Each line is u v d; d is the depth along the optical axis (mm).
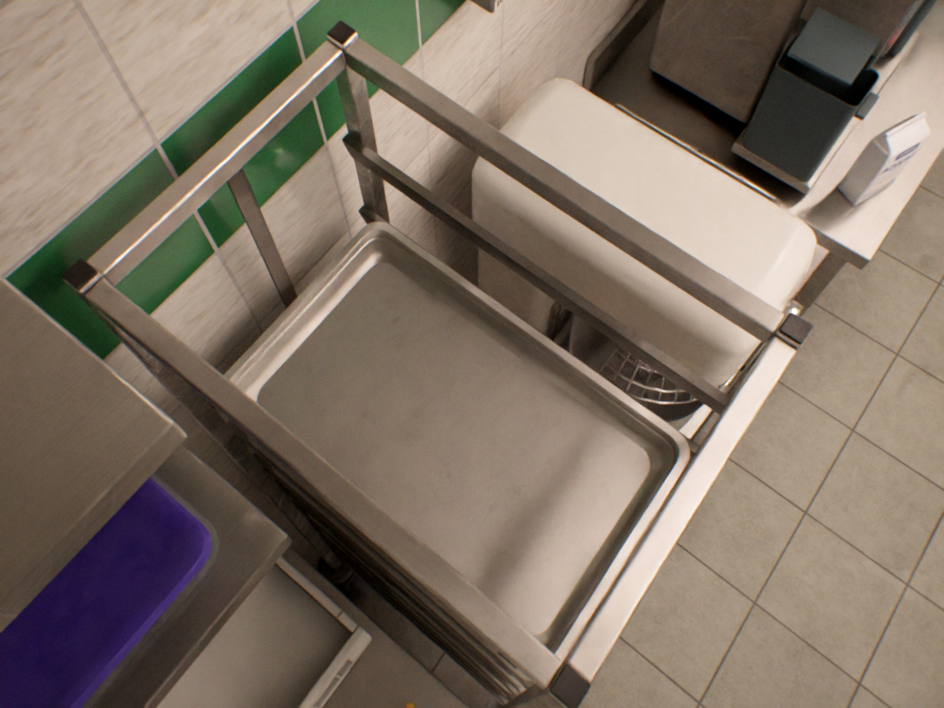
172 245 915
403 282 1118
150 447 518
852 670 2147
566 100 1307
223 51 815
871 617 2200
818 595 2221
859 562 2258
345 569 2062
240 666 1289
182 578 721
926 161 1711
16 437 519
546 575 957
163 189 852
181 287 972
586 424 1034
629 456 1017
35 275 776
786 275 1186
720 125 1750
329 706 1278
